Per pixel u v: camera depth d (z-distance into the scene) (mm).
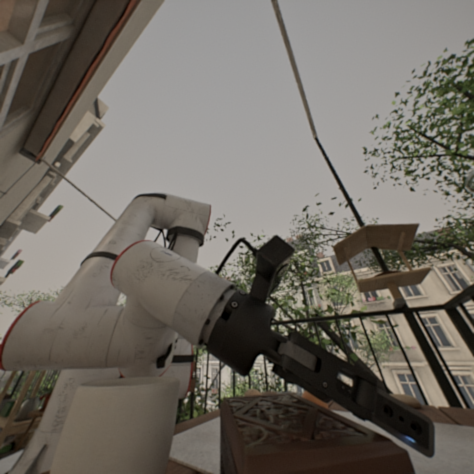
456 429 300
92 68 1556
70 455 120
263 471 92
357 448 102
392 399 125
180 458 227
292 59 1394
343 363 118
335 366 117
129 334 219
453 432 289
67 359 203
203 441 271
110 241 338
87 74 1560
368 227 900
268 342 154
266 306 184
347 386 189
